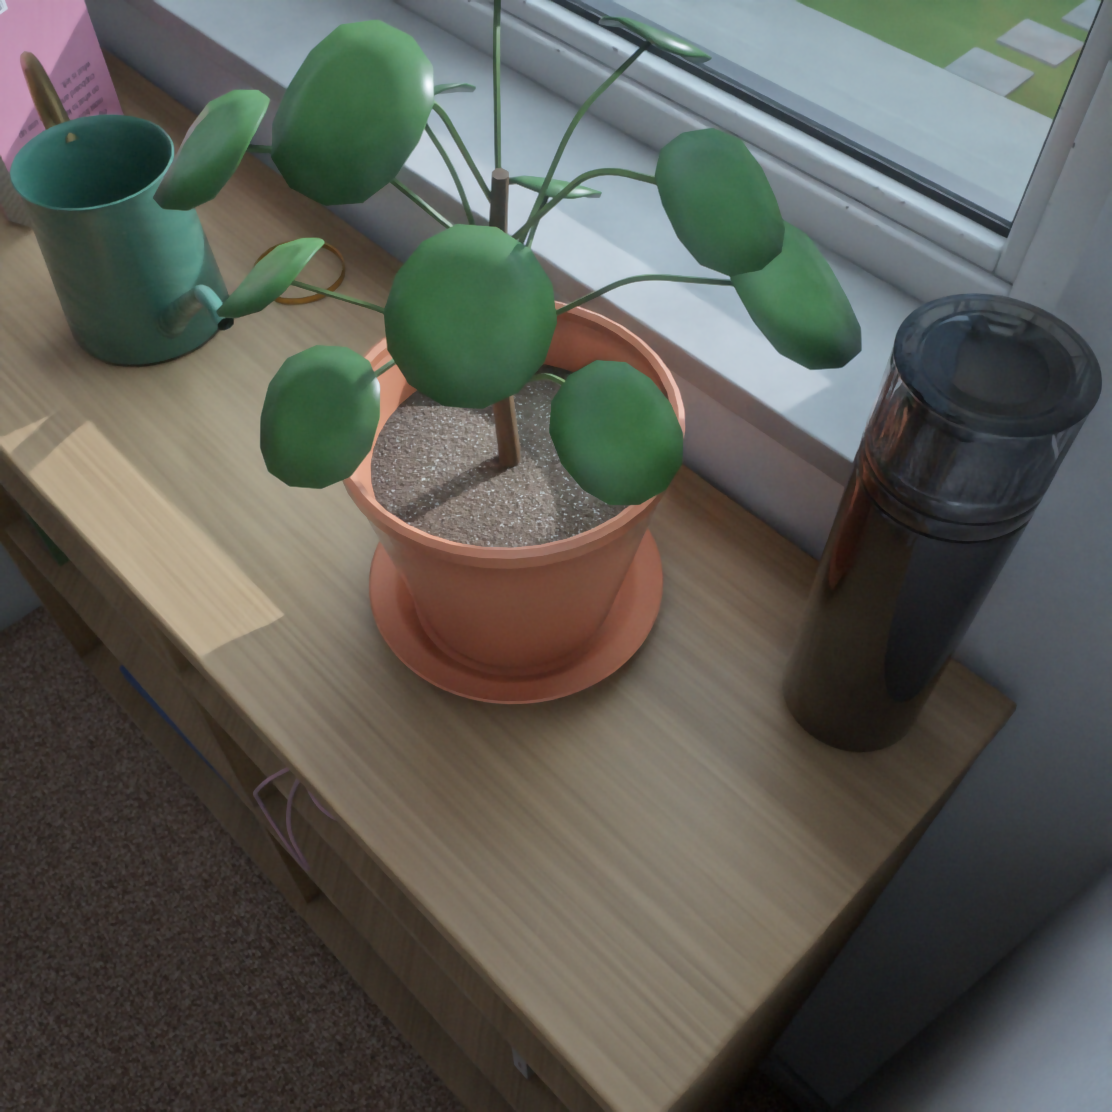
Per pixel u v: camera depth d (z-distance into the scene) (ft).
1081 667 1.900
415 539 1.600
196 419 2.407
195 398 2.444
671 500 2.275
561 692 1.947
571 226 2.234
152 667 4.237
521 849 1.841
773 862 1.827
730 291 2.119
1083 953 1.632
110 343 2.446
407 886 1.808
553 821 1.869
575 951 1.743
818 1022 3.861
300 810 2.897
